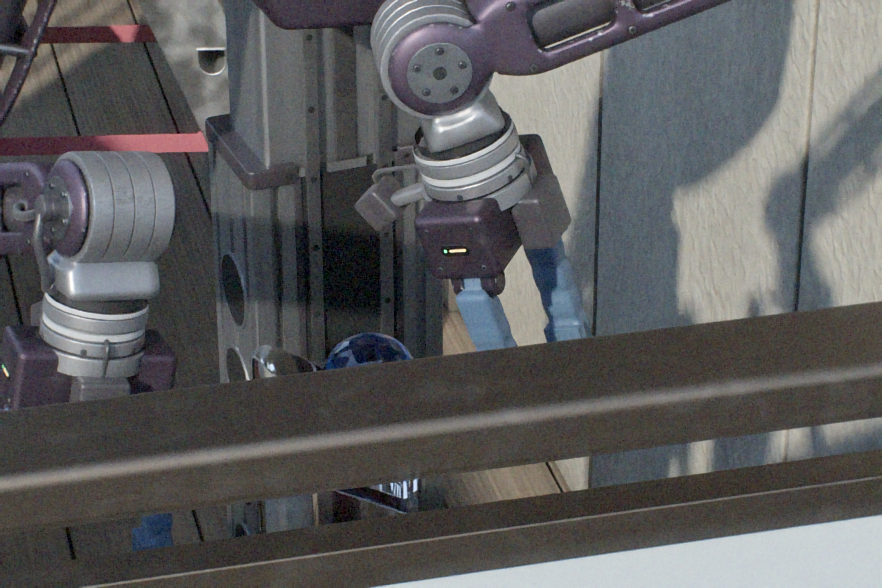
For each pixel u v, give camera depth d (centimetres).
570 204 313.5
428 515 131.2
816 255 234.2
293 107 200.5
